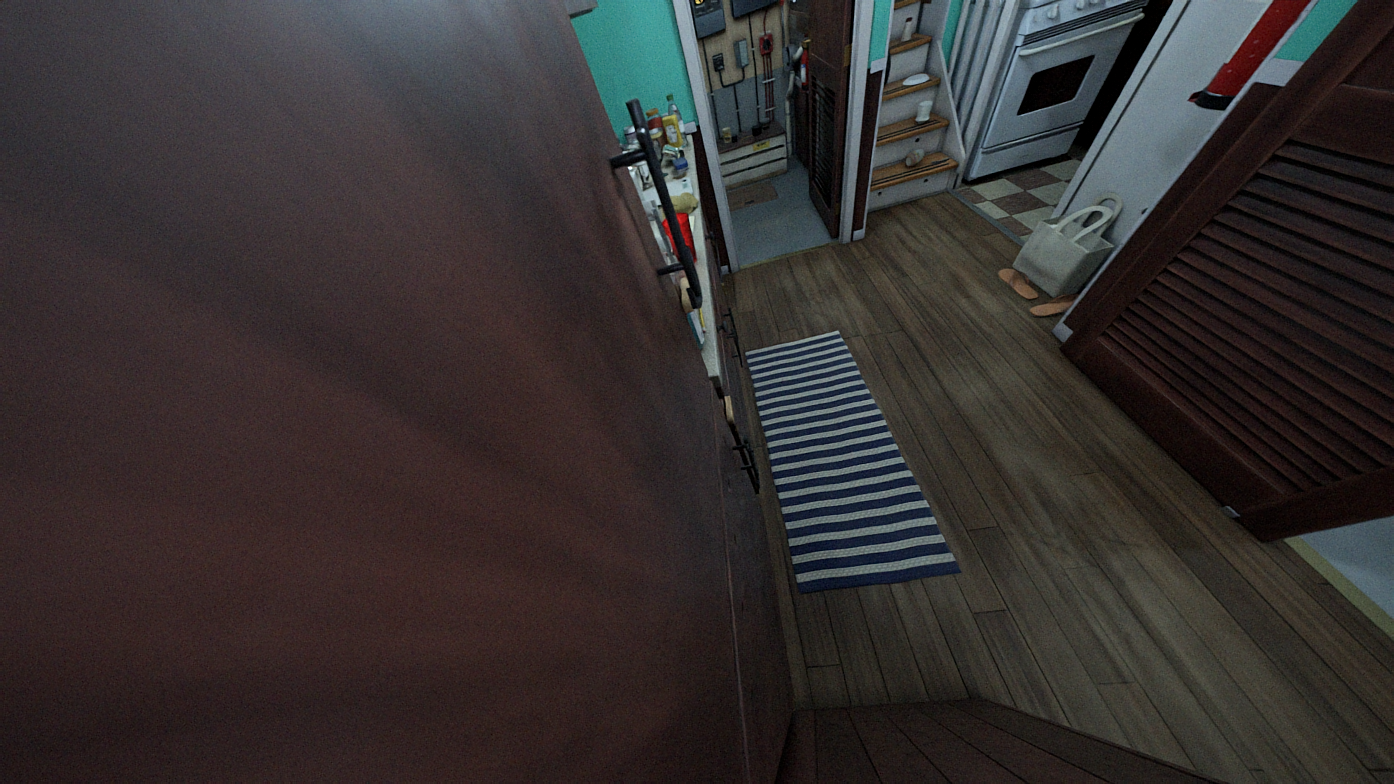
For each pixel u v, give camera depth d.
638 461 0.205
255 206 0.060
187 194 0.053
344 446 0.065
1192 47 1.099
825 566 1.175
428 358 0.086
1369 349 0.727
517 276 0.128
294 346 0.061
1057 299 1.617
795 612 1.120
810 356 1.770
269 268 0.060
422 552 0.075
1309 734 0.754
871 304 1.898
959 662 0.955
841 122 1.834
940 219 2.218
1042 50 1.764
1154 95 1.215
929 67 2.361
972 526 1.145
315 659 0.056
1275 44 0.827
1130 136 1.309
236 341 0.055
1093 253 1.431
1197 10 1.072
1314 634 0.835
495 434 0.102
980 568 1.071
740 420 1.099
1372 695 0.764
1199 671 0.844
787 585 1.171
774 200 2.958
